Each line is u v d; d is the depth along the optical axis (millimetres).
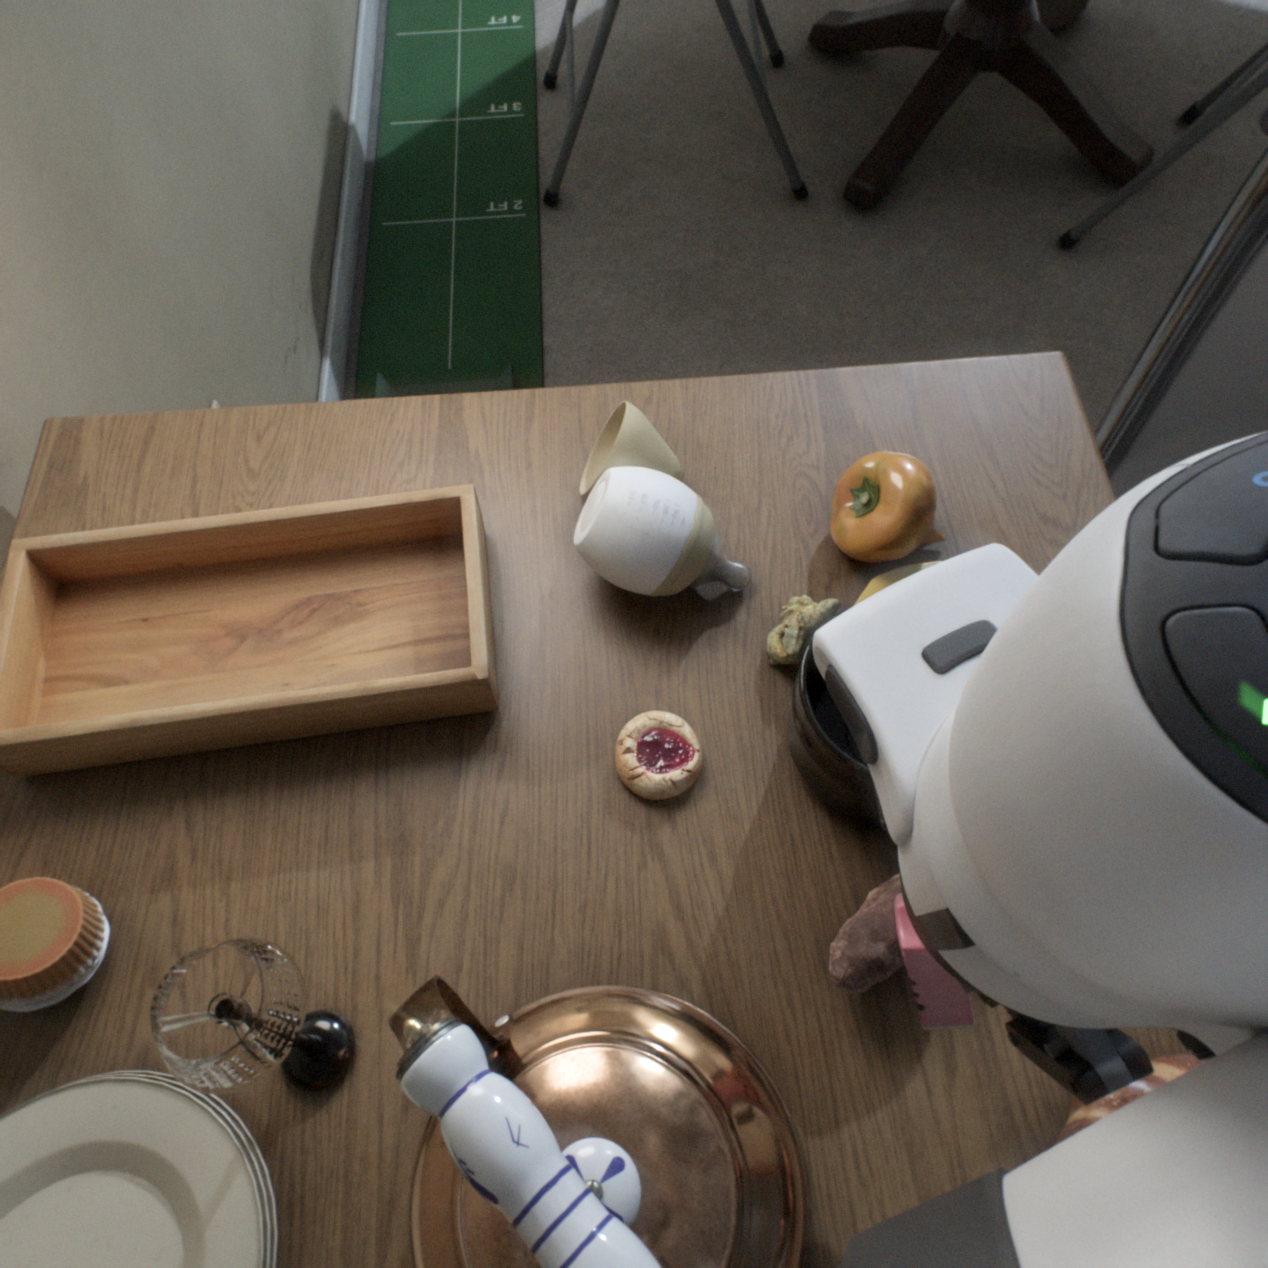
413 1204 444
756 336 1834
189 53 1272
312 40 1829
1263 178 751
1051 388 780
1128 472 1012
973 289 1866
